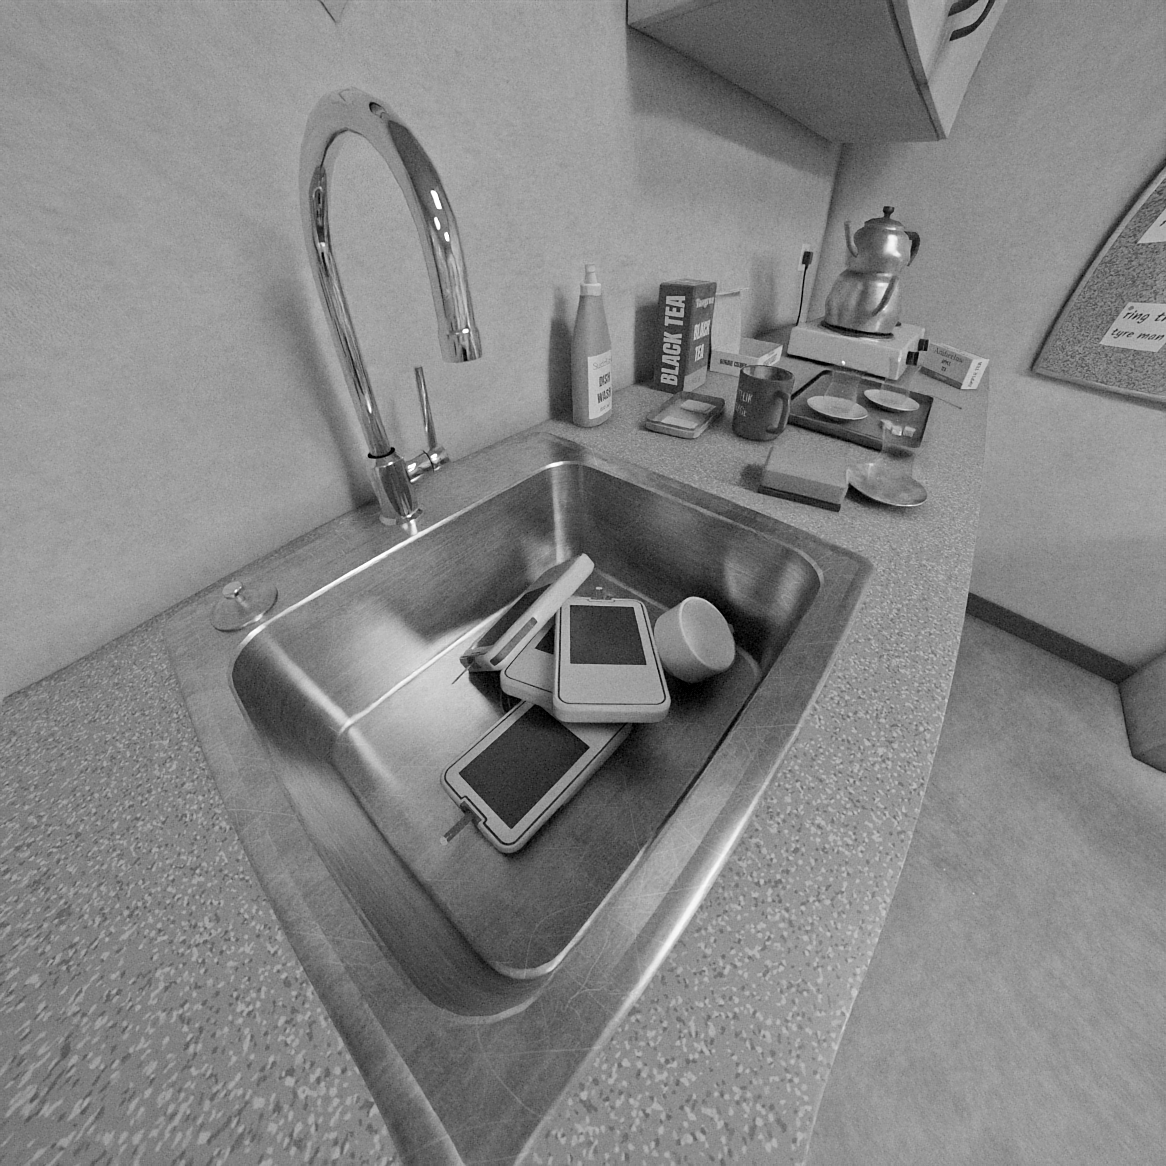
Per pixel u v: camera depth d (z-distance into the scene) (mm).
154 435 319
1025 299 995
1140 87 748
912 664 326
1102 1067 662
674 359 744
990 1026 695
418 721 479
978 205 953
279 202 310
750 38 473
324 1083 153
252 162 283
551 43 401
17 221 222
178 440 336
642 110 536
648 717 397
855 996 175
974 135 888
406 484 453
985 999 724
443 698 503
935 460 600
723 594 529
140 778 253
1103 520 1116
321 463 453
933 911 854
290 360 382
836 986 179
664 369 767
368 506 510
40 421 258
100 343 266
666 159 618
